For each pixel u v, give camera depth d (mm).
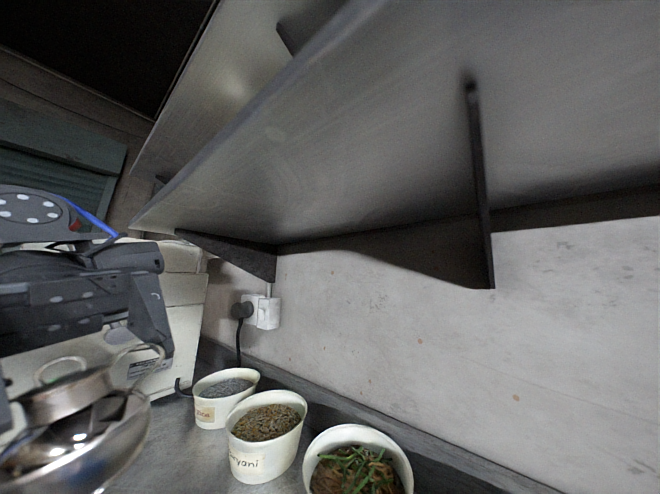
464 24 68
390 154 140
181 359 434
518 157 142
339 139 125
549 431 191
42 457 100
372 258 342
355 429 269
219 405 332
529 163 149
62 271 173
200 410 333
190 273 471
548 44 74
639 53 77
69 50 1449
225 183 183
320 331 379
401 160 146
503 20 67
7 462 98
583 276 197
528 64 81
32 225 180
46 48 1437
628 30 70
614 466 166
